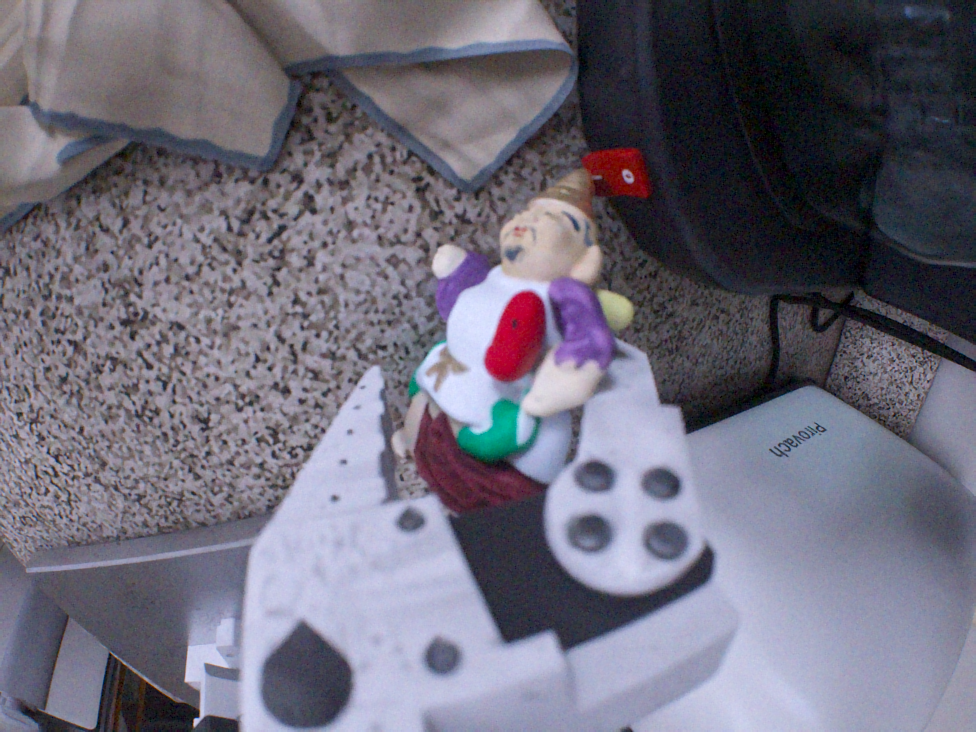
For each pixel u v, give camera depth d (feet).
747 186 0.326
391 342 0.409
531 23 0.265
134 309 0.284
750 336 0.658
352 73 0.274
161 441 0.345
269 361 0.366
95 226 0.233
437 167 0.345
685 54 0.241
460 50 0.273
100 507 0.334
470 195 0.372
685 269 0.404
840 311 0.628
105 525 0.344
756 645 0.283
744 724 0.232
